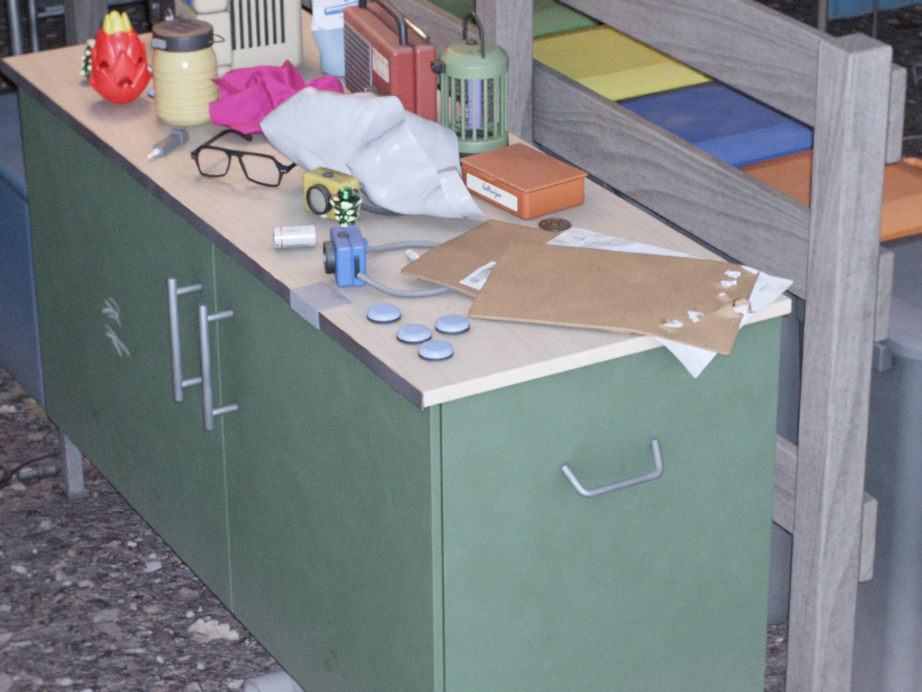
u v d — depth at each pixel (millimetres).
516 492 2815
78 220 3592
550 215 3128
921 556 3216
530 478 2818
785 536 3532
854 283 2924
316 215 3135
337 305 2888
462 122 3254
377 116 3127
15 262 4162
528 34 3513
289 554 3162
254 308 3089
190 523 3455
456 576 2817
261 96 3413
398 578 2886
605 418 2840
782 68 3021
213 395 3274
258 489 3207
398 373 2728
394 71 3323
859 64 2808
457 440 2748
